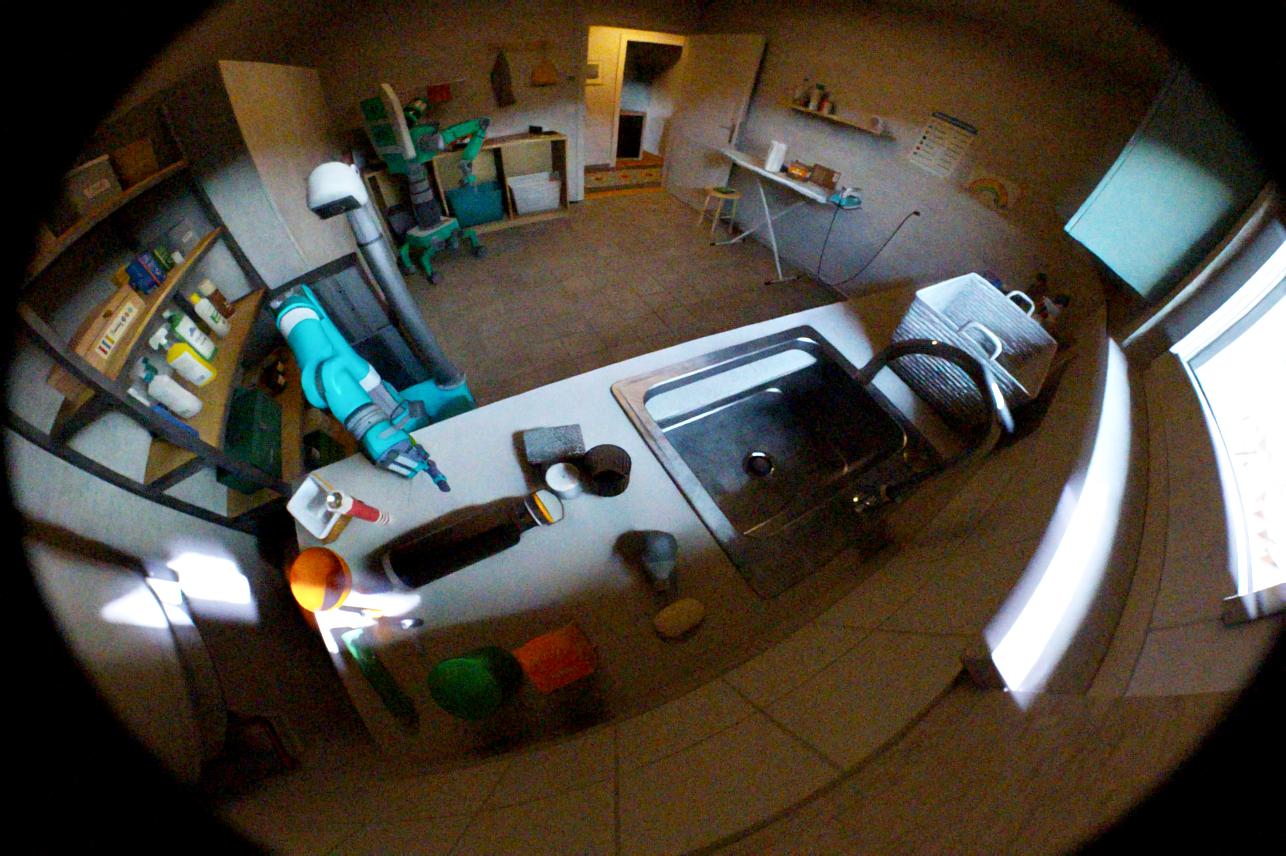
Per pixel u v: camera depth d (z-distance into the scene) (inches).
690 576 19.11
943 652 6.99
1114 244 15.93
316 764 7.84
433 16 34.96
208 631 13.24
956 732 3.80
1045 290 47.77
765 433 35.67
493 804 5.59
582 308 82.29
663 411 27.48
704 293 91.10
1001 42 20.22
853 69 49.47
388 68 43.90
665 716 11.47
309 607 12.27
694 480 22.70
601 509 20.93
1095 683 3.45
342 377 14.26
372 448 14.39
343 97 44.15
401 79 49.36
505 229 103.92
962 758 2.93
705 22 64.75
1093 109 17.41
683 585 18.75
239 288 30.02
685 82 87.53
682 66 84.00
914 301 25.31
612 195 127.84
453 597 16.36
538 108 80.15
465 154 60.89
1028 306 52.32
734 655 15.75
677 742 8.69
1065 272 42.12
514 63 61.29
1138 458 9.26
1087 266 37.37
